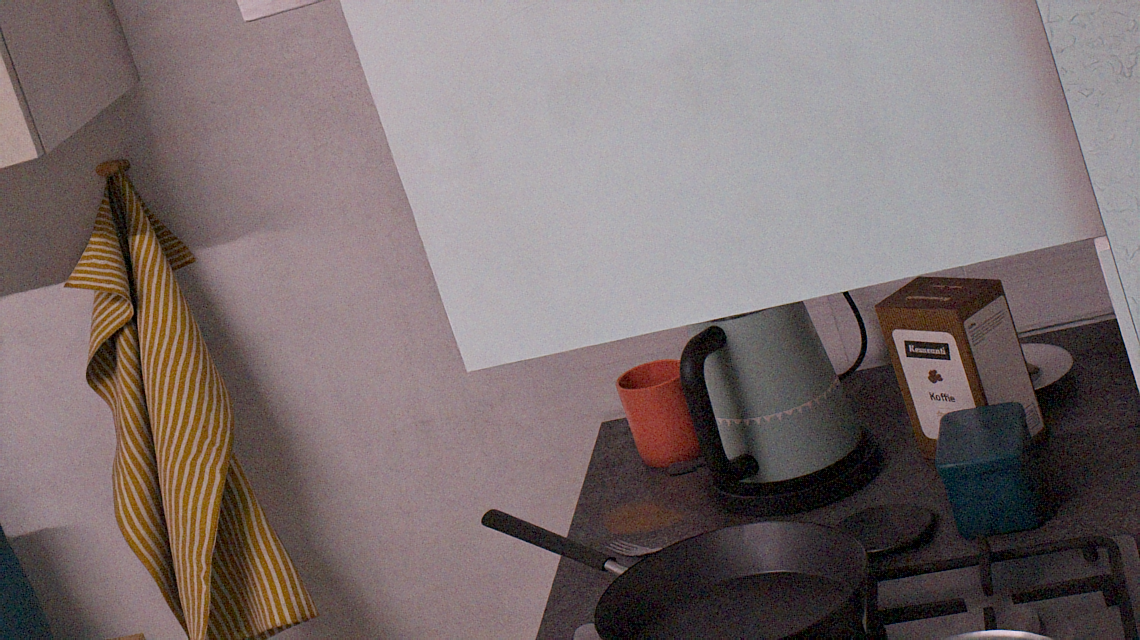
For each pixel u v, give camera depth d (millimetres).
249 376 2746
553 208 1185
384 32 1192
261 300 2717
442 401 2673
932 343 2132
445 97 1190
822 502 2166
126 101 2713
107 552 2869
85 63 2561
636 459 2441
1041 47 1088
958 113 1107
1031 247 1111
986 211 1114
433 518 2712
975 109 1104
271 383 2739
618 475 2414
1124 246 1078
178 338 2610
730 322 2180
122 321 2653
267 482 2772
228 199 2700
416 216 1211
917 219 1126
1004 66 1095
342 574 2769
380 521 2736
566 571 2222
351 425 2718
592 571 2201
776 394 2174
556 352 1203
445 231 1207
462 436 2675
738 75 1138
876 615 1826
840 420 2192
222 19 2649
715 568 1973
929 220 1124
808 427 2175
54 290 2805
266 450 2763
